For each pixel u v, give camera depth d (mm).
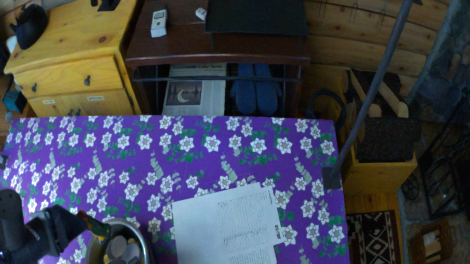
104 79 1029
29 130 903
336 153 868
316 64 1549
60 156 852
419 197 1498
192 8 1007
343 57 1463
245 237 749
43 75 976
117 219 665
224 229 759
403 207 1482
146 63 909
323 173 823
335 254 724
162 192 806
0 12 1052
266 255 725
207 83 1263
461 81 1357
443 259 1246
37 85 1019
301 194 807
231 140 887
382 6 1184
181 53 894
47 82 1012
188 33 939
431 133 1721
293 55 892
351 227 1477
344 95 1498
